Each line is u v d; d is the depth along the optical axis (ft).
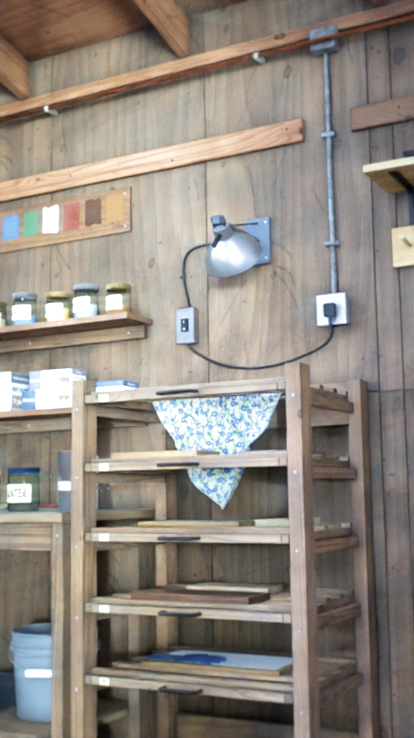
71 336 10.326
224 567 9.228
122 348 10.072
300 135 9.277
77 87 10.697
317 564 8.781
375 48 9.067
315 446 8.917
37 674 8.626
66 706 8.109
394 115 8.835
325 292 9.039
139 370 9.940
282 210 9.351
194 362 9.636
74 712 7.925
